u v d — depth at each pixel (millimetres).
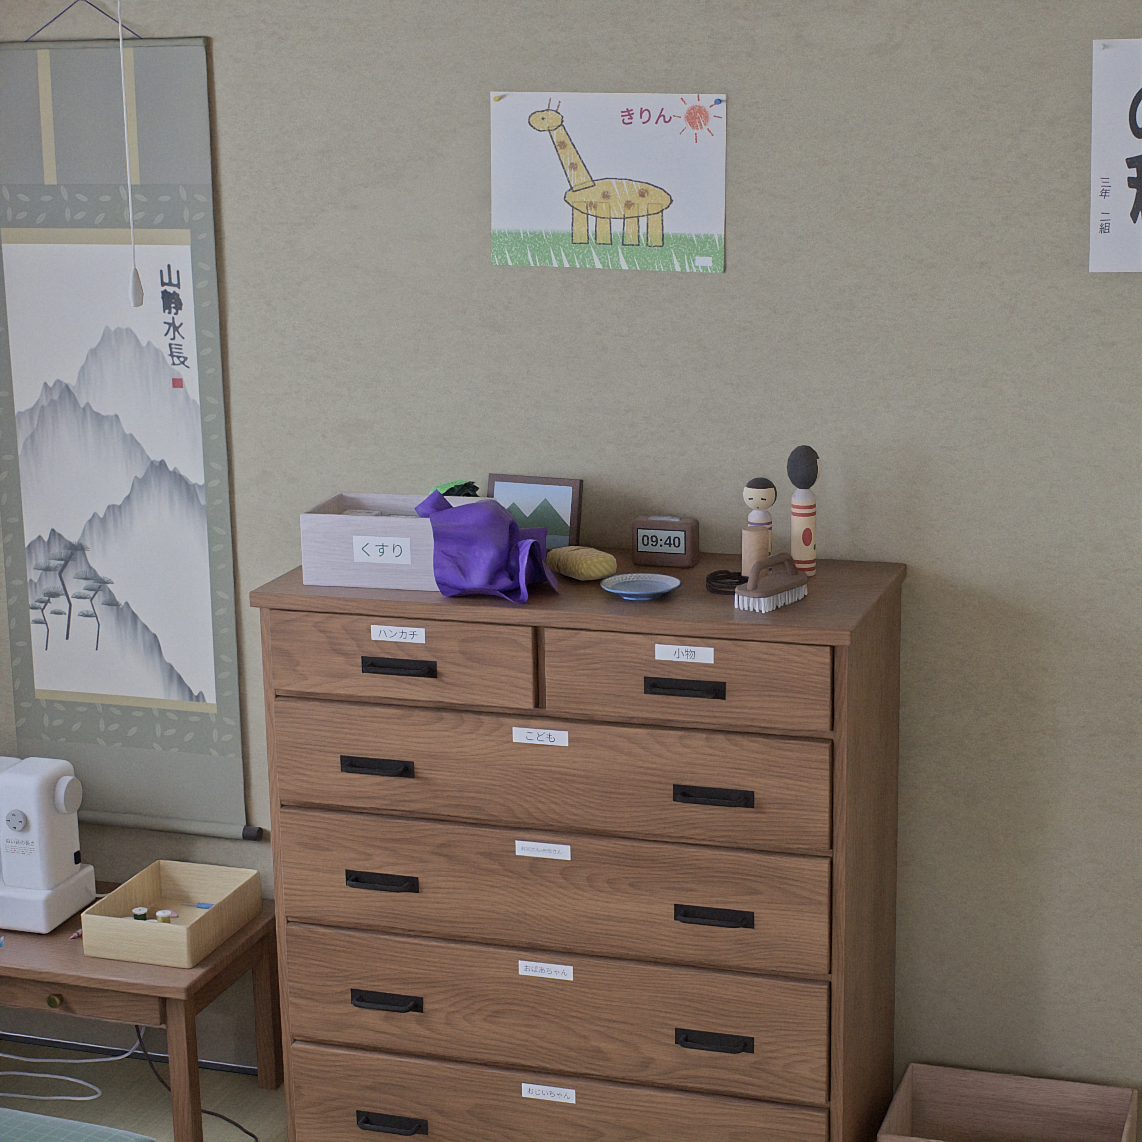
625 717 3340
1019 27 3341
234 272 3828
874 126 3440
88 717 4103
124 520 3995
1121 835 3562
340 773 3493
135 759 4092
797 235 3514
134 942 3768
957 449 3509
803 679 3224
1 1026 4331
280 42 3711
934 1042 3738
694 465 3648
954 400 3494
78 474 4003
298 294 3800
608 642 3305
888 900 3627
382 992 3554
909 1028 3746
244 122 3762
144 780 4095
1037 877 3620
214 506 3929
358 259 3752
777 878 3304
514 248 3660
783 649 3224
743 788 3289
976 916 3667
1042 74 3346
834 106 3452
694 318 3595
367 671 3404
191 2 3744
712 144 3523
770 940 3329
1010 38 3348
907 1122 3655
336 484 3855
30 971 3768
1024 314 3431
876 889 3522
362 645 3432
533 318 3679
